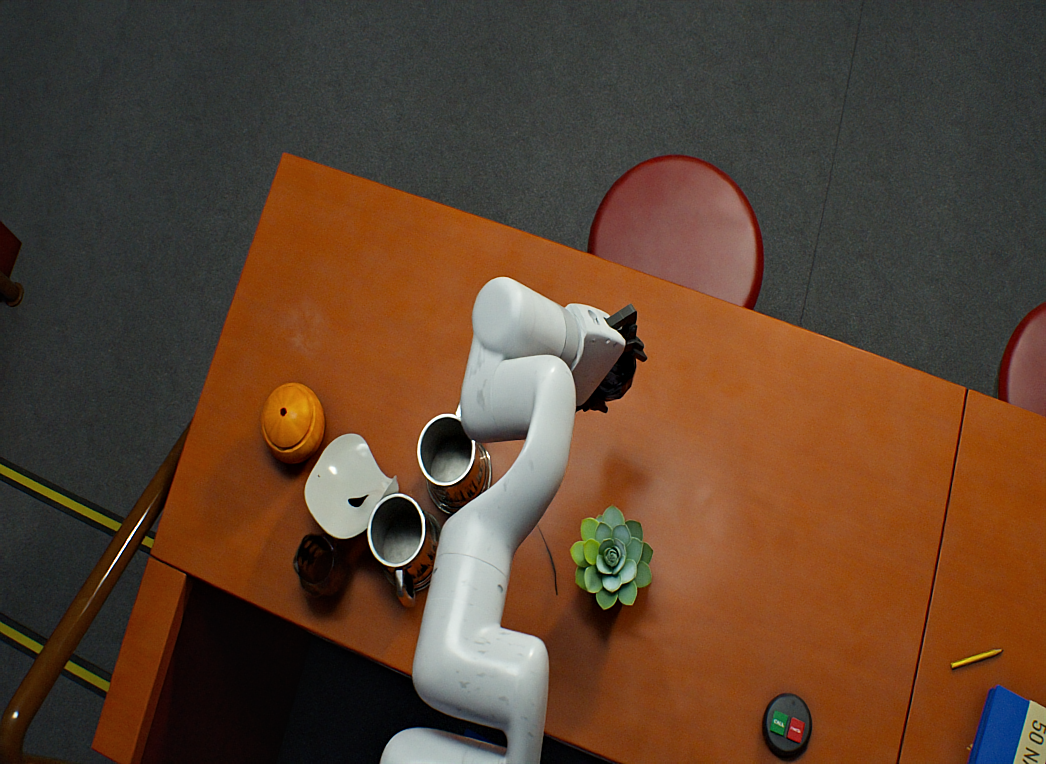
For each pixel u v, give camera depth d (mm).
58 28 3403
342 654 2457
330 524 1714
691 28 3145
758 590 1686
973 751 1568
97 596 1700
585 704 1670
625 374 1497
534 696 1132
